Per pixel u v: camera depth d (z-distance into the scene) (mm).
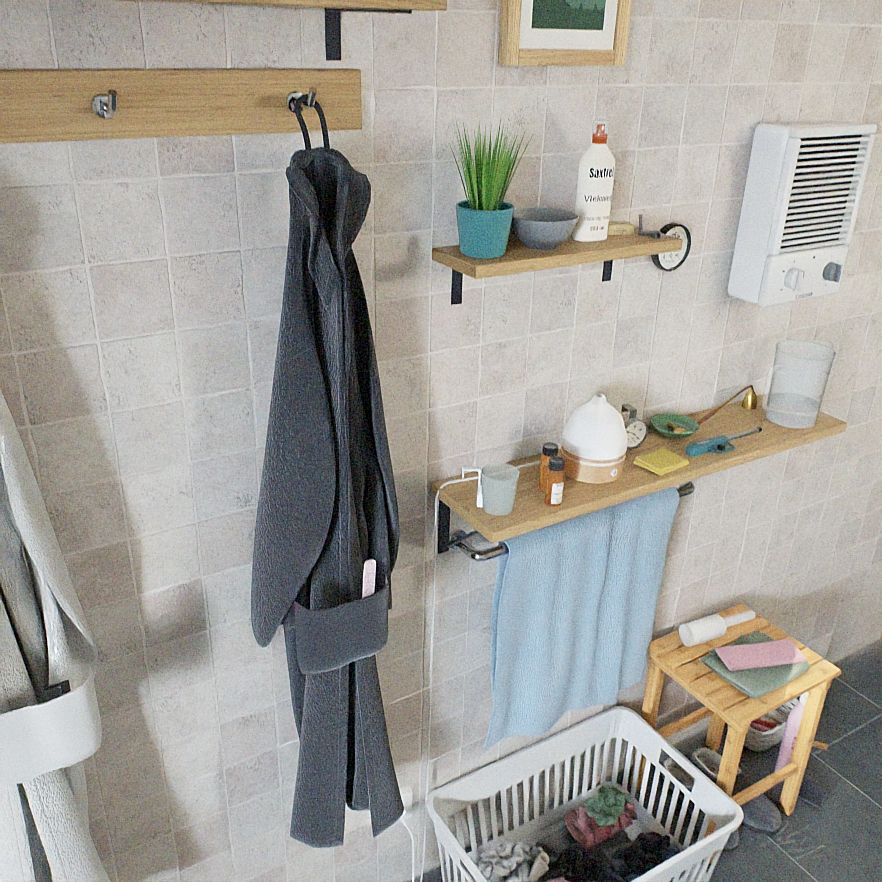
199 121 1131
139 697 1448
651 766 2370
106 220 1136
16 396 1161
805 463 2245
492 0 1300
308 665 1334
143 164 1133
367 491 1428
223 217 1214
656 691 2146
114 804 1506
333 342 1224
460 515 1532
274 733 1638
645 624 1962
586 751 2167
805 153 1663
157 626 1414
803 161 1669
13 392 1157
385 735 1552
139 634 1402
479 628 1830
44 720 1112
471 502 1537
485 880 1736
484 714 1948
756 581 2343
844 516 2457
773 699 1952
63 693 1118
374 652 1377
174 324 1237
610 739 2264
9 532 1119
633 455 1723
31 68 1028
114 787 1492
